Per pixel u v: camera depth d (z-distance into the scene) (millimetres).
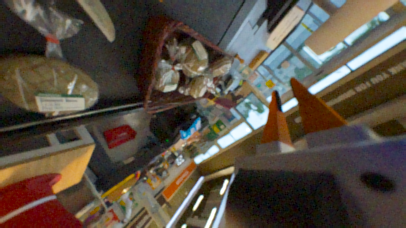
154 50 204
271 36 851
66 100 162
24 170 294
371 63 3171
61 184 481
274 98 111
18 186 309
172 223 2700
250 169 68
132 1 174
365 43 3030
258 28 585
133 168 1372
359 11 181
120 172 1272
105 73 233
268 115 108
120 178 1239
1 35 117
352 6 184
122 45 214
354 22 191
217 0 278
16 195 304
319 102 68
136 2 178
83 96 176
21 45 132
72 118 252
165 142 1842
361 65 3328
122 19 183
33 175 330
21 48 134
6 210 281
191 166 10560
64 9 135
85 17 153
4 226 269
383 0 160
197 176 10359
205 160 9727
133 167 1379
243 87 5579
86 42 174
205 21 306
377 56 3101
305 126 69
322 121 62
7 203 287
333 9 204
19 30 123
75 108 177
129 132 1715
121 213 4352
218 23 347
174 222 2736
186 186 9204
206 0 258
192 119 2032
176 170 9479
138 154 1972
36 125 210
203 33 337
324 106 64
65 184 506
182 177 9394
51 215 329
